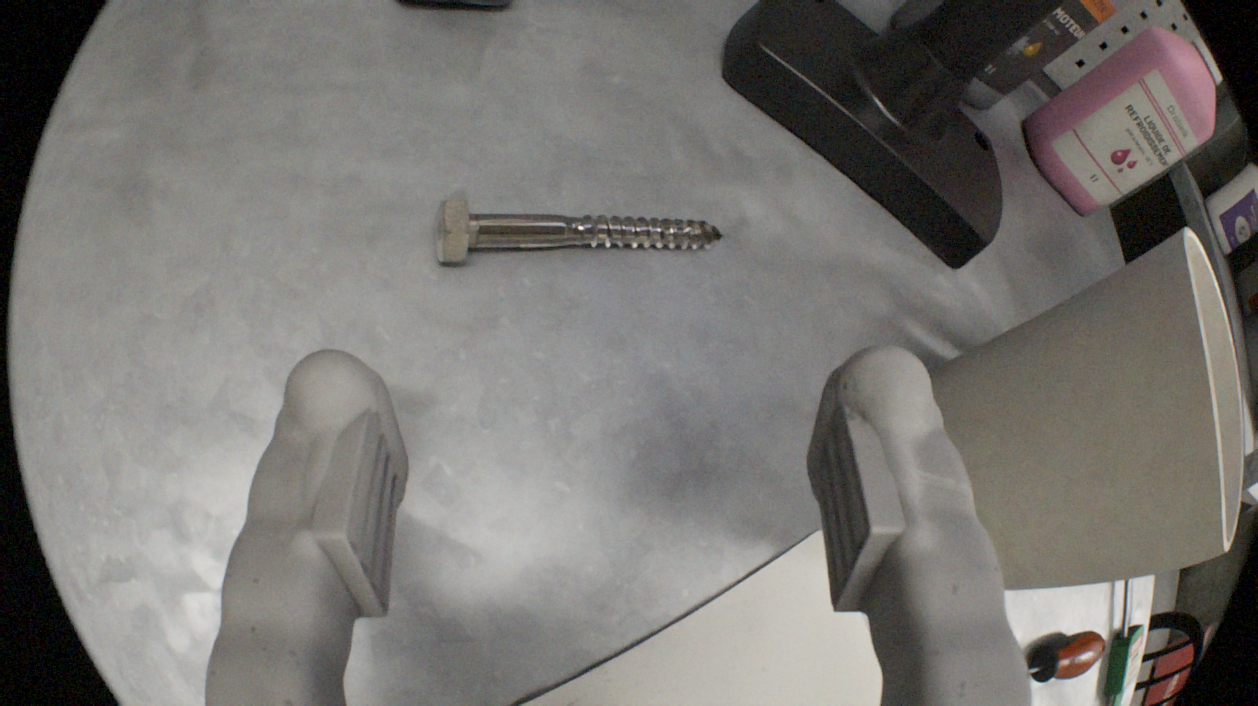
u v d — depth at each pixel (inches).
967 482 3.35
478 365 6.49
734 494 7.23
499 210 7.18
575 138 7.98
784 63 8.87
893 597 2.87
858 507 3.22
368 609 3.19
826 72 9.27
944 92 9.03
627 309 7.45
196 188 5.60
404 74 7.24
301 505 3.03
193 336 5.19
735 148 9.15
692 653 6.28
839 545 3.47
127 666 3.41
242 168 5.93
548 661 5.72
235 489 4.96
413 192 6.79
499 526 6.02
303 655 2.28
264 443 5.25
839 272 9.18
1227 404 5.44
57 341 4.15
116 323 4.72
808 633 6.92
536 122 7.82
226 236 5.65
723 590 6.76
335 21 7.05
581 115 8.16
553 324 7.00
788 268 8.75
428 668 5.20
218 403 5.13
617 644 6.07
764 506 7.34
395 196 6.68
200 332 5.24
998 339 7.52
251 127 6.11
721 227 8.48
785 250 8.85
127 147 5.19
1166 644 76.51
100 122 4.96
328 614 2.69
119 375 4.61
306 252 6.03
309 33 6.82
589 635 5.99
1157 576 76.01
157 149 5.42
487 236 6.51
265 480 3.14
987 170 10.72
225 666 2.01
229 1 6.37
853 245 9.54
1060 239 13.69
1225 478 4.99
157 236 5.22
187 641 4.10
